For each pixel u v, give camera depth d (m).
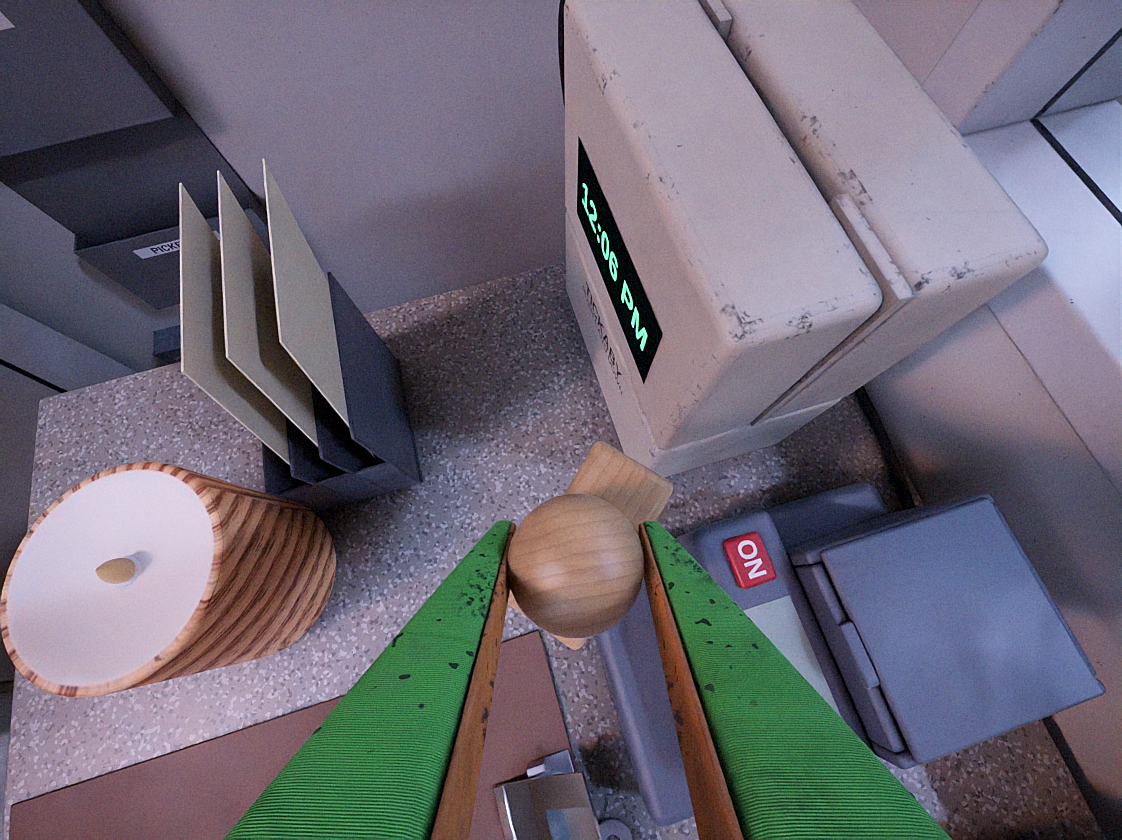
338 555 0.319
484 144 0.737
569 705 0.286
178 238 0.690
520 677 0.289
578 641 0.150
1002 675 0.186
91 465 0.345
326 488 0.287
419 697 0.070
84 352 0.838
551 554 0.099
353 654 0.298
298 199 0.731
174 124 0.582
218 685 0.294
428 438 0.347
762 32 0.180
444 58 0.607
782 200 0.152
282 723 0.283
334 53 0.566
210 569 0.210
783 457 0.336
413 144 0.703
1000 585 0.197
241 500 0.245
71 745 0.284
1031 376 0.253
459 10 0.563
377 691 0.071
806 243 0.146
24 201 0.615
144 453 0.347
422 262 0.936
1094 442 0.228
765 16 0.183
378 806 0.055
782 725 0.065
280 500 0.297
